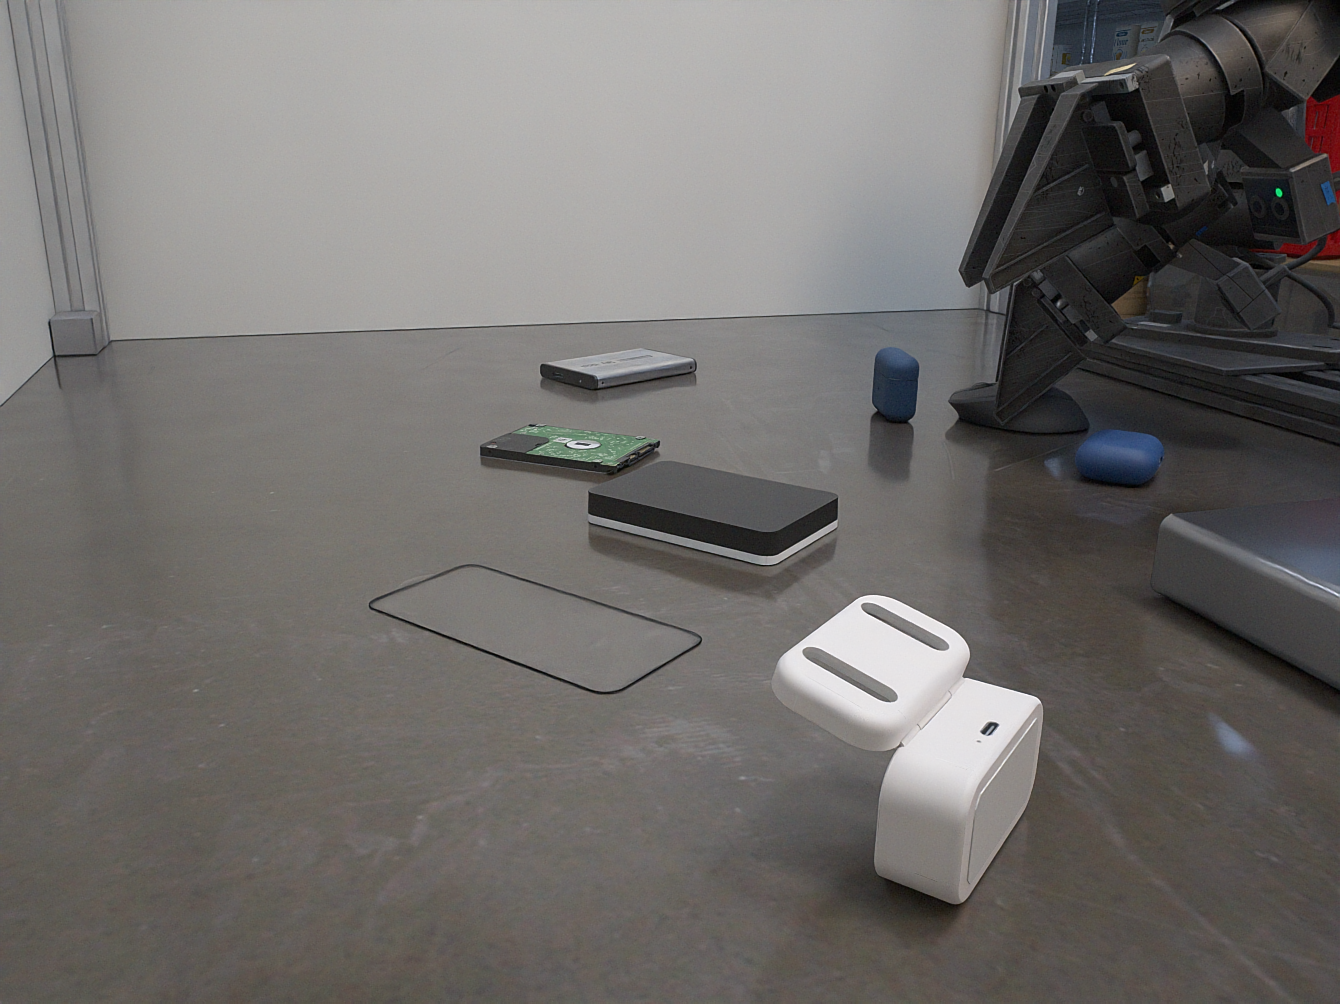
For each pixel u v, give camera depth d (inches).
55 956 11.09
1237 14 21.86
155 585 20.23
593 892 12.13
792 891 12.19
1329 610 16.55
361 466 27.68
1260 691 16.79
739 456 28.96
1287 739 15.44
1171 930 11.65
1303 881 12.46
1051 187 22.27
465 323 48.01
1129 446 26.76
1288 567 17.41
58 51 39.30
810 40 48.87
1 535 22.64
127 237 43.11
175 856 12.65
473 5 44.36
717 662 17.51
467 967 11.01
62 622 18.66
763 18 47.97
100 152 41.98
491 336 46.00
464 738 15.21
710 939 11.44
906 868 11.85
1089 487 26.70
